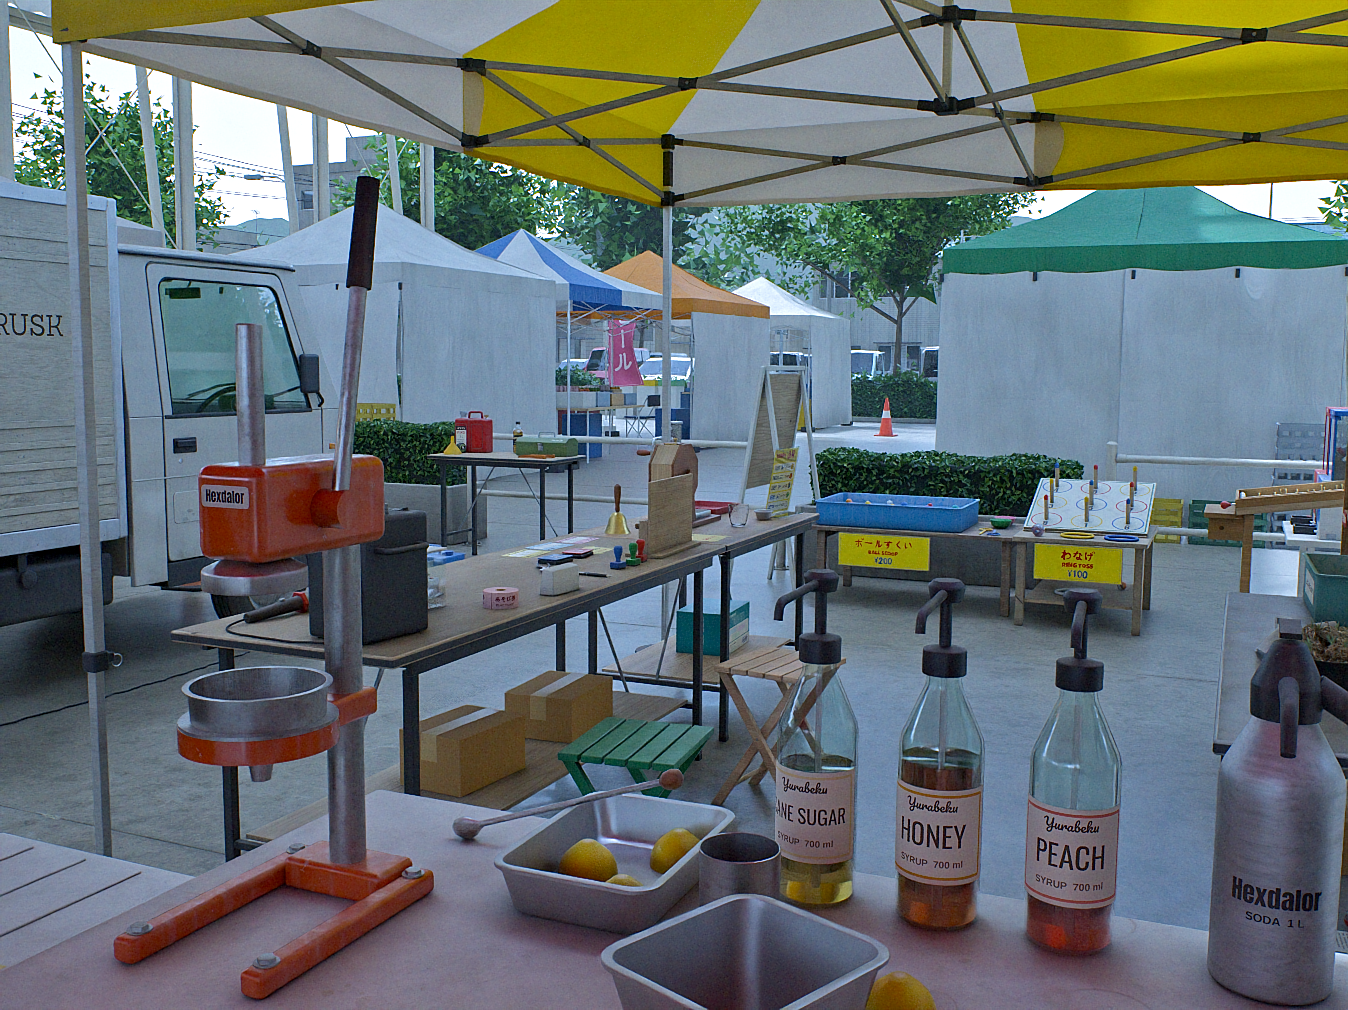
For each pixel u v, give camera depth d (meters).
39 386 4.757
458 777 3.203
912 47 2.984
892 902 1.178
